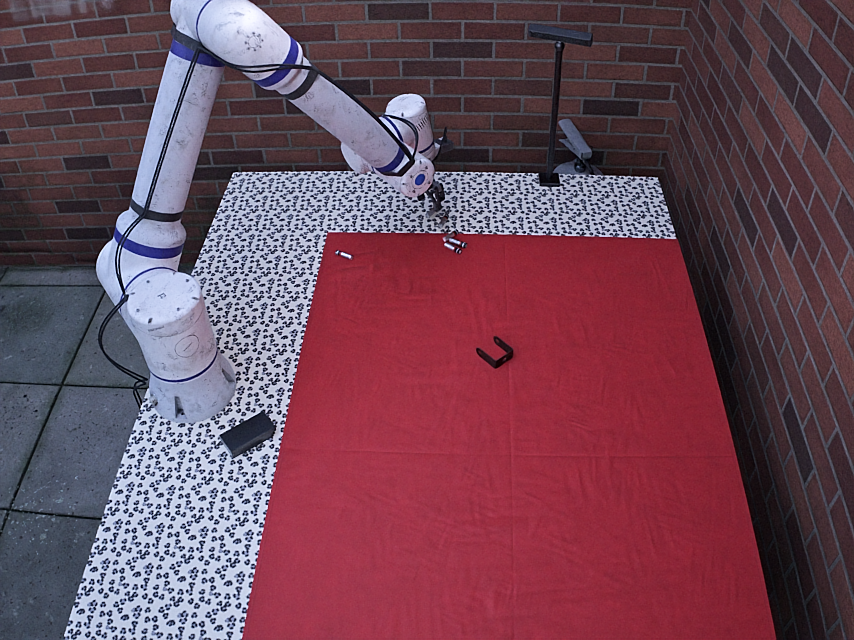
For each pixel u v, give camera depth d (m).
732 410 2.233
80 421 2.873
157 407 1.694
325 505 1.533
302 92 1.521
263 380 1.778
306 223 2.199
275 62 1.428
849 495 1.470
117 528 1.496
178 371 1.609
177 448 1.642
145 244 1.620
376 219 2.201
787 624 1.723
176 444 1.649
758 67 1.988
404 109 1.917
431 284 1.997
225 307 1.958
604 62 2.763
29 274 3.526
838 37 1.502
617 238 2.113
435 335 1.866
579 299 1.942
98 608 1.366
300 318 1.922
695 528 1.461
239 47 1.372
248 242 2.146
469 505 1.525
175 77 1.491
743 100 2.121
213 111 2.978
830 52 1.547
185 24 1.451
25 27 2.726
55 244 3.475
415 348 1.837
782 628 1.750
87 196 3.280
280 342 1.864
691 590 1.366
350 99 1.631
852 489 1.459
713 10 2.343
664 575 1.392
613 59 2.752
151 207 1.604
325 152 3.093
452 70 2.824
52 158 3.145
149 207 1.604
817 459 1.637
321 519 1.510
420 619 1.353
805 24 1.665
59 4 2.664
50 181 3.228
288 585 1.406
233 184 2.356
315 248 2.116
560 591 1.382
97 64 2.840
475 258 2.066
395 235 2.145
